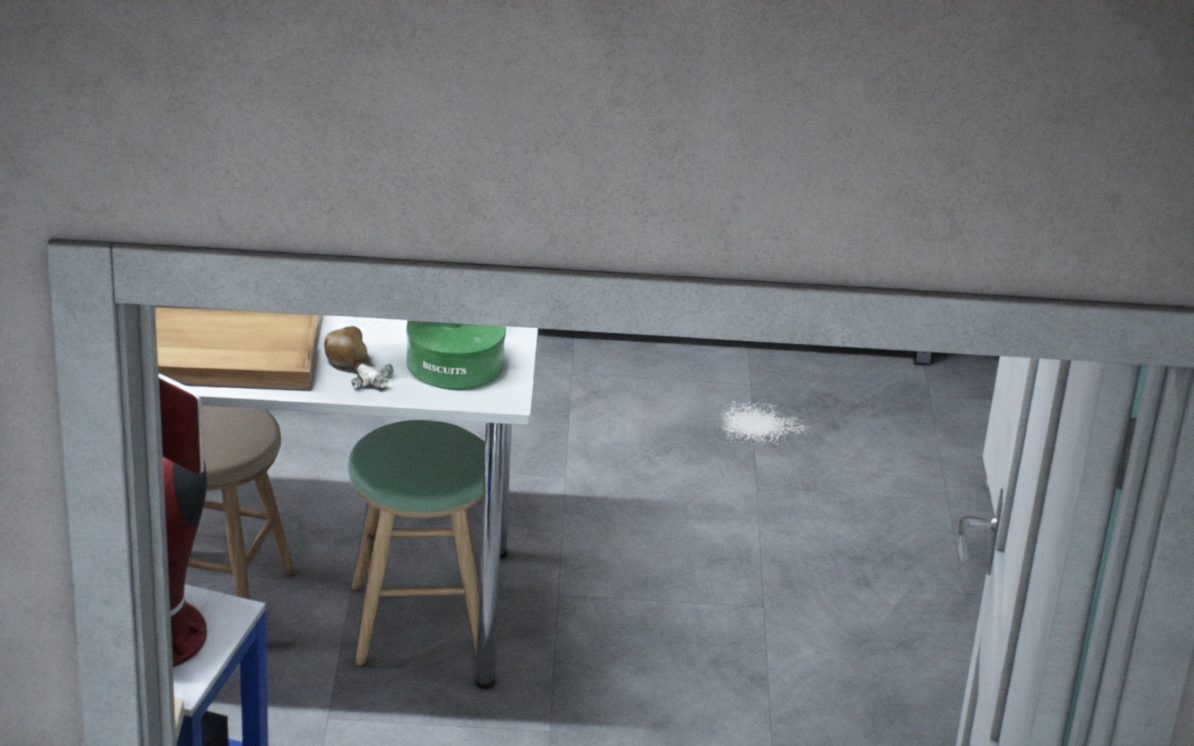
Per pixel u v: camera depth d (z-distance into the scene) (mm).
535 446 5858
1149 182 2298
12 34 2245
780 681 5143
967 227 2329
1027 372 3721
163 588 2673
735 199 2319
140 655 2637
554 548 5506
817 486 5779
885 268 2355
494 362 4712
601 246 2350
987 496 5783
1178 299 2366
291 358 4746
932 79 2247
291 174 2316
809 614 5348
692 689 5103
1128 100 2253
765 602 5377
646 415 6004
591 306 2370
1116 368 2584
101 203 2338
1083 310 2359
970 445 5970
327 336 4736
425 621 5250
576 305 2370
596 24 2225
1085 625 2766
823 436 5967
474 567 5055
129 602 2580
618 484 5739
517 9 2219
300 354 4760
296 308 2380
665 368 6199
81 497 2508
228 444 5004
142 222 2348
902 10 2211
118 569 2557
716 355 6268
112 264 2360
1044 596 3074
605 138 2288
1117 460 2644
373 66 2253
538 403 6023
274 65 2255
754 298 2361
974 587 5468
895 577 5484
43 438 2487
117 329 2408
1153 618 2558
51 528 2548
